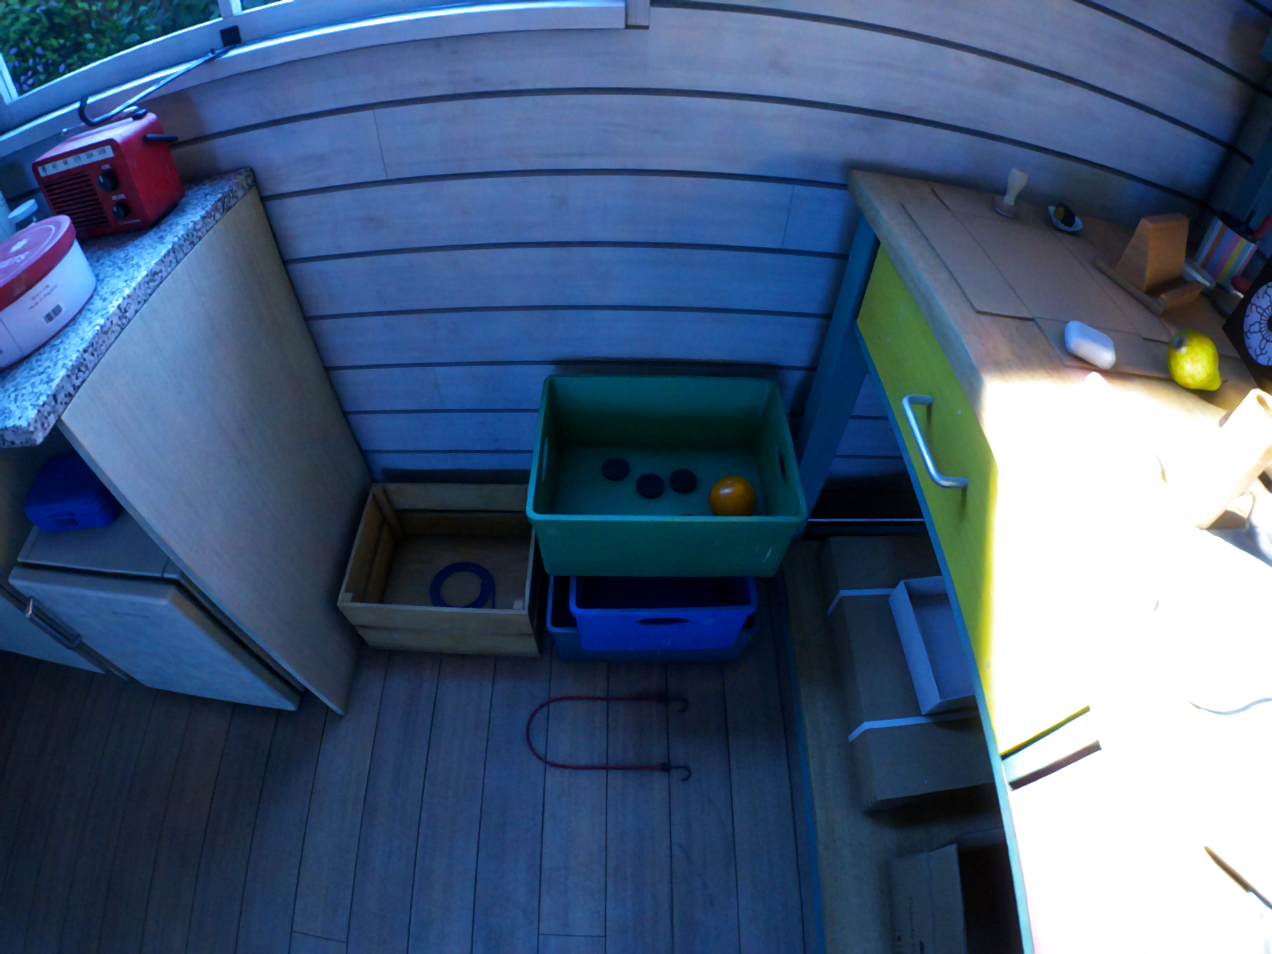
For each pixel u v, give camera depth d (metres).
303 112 0.682
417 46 0.632
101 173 0.547
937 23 0.594
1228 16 0.467
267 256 0.817
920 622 1.021
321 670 1.033
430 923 0.888
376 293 0.939
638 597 1.129
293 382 0.938
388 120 0.709
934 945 0.634
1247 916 0.183
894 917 0.767
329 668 1.067
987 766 0.854
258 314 0.811
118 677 1.112
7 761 0.924
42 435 0.417
